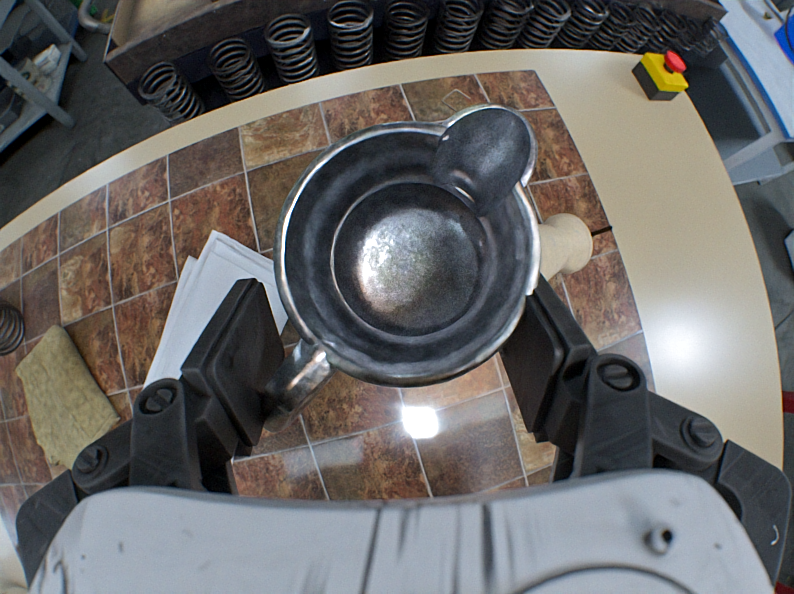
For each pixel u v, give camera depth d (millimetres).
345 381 363
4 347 319
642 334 381
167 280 369
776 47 610
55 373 309
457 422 361
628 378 56
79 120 1265
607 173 409
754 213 1347
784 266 1319
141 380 352
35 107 1063
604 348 377
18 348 345
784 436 1183
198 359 65
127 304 363
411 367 88
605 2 539
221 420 69
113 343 356
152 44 403
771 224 1350
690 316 389
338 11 483
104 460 50
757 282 404
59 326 335
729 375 381
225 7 402
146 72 438
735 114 1169
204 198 383
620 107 427
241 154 391
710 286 396
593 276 388
